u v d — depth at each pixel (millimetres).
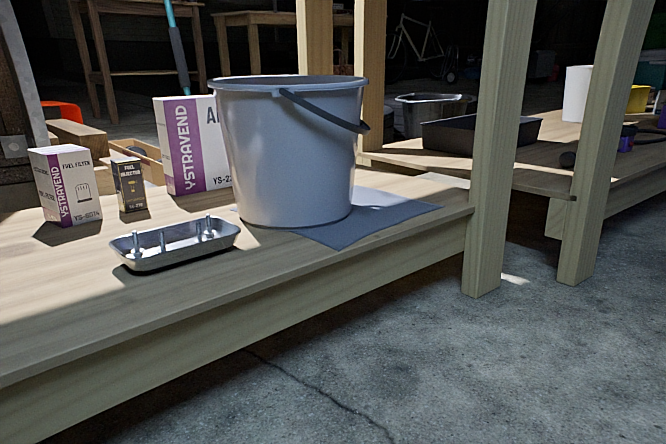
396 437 664
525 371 794
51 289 652
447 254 974
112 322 570
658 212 1509
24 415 531
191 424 694
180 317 596
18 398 523
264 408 719
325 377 781
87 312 594
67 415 559
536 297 1021
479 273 996
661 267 1153
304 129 763
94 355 559
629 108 2030
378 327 916
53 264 727
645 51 4645
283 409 716
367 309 978
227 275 680
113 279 676
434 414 703
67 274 694
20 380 502
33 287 659
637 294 1033
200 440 666
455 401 728
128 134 3012
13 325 572
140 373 601
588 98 955
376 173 1220
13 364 504
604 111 940
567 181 1111
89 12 3196
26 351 523
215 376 790
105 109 4200
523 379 776
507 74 880
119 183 922
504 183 970
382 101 1466
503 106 898
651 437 677
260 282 661
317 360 823
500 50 853
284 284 714
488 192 941
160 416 710
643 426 693
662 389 763
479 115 910
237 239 808
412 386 759
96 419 711
